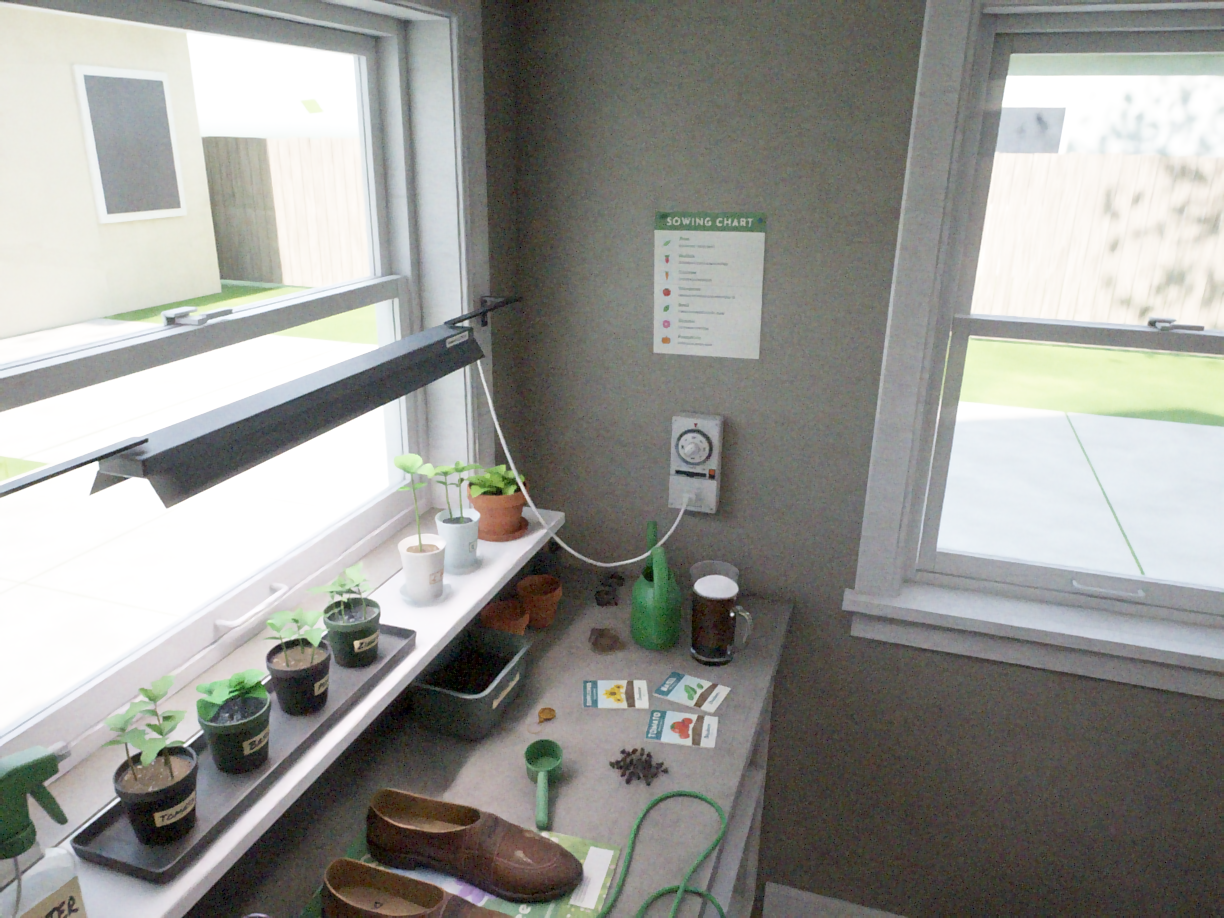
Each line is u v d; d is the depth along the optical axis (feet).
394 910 3.628
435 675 5.052
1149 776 5.940
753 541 6.294
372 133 5.085
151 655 3.853
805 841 6.973
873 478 5.820
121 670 3.708
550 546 6.513
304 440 3.420
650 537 6.197
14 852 2.564
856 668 6.359
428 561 4.670
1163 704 5.758
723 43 5.320
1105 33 5.060
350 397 3.740
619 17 5.457
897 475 5.780
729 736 4.875
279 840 4.107
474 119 5.238
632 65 5.523
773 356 5.829
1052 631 5.685
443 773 4.555
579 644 5.731
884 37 5.048
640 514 6.507
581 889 3.853
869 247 5.430
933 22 4.900
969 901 6.682
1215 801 5.854
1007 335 5.625
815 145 5.341
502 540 5.514
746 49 5.291
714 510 6.158
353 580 4.133
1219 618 5.748
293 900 3.789
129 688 3.760
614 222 5.875
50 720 3.412
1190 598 5.786
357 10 4.602
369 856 4.008
